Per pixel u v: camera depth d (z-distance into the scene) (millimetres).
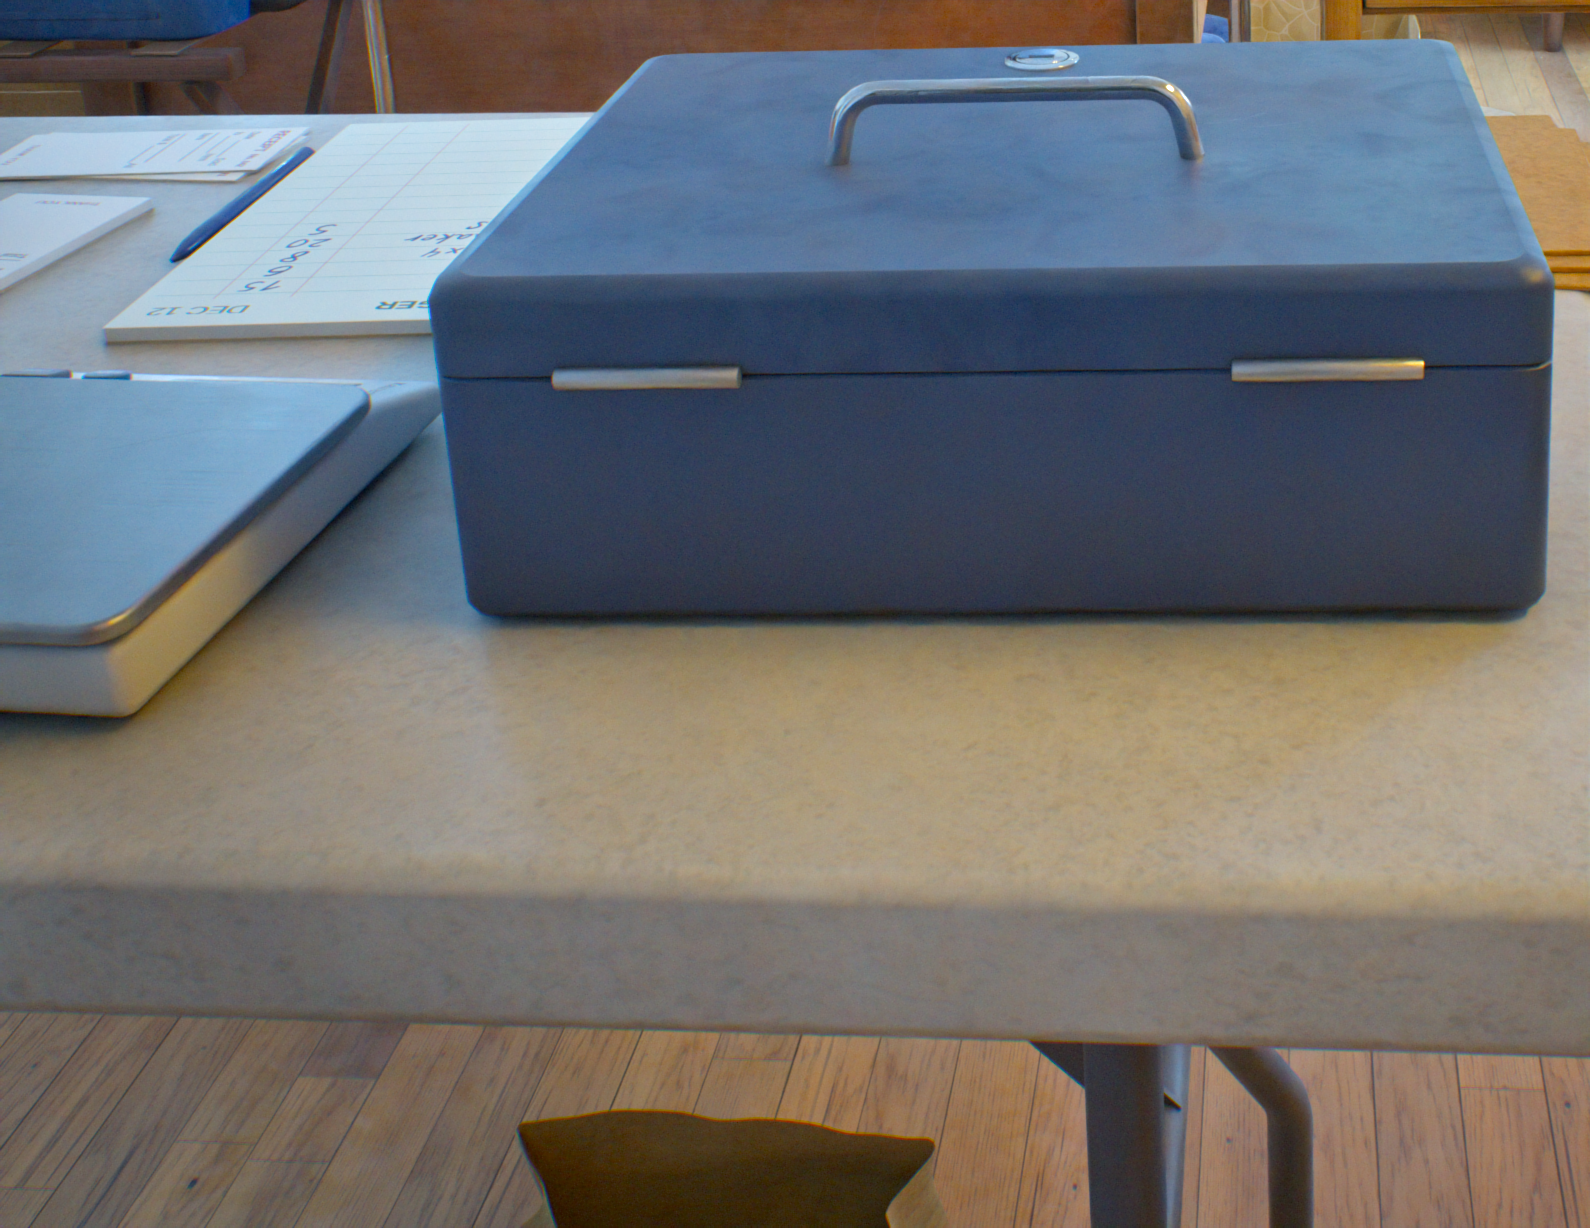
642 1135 1062
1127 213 592
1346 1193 1325
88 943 493
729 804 501
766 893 476
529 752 525
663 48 2683
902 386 556
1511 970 465
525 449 566
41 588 542
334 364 766
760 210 604
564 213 607
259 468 605
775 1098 1420
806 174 635
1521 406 550
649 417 562
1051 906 470
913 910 473
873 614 584
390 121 1066
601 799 505
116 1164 1382
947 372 556
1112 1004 476
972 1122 1393
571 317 555
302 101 2743
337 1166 1374
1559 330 760
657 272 559
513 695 550
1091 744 520
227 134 1044
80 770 524
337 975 490
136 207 930
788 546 571
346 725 539
